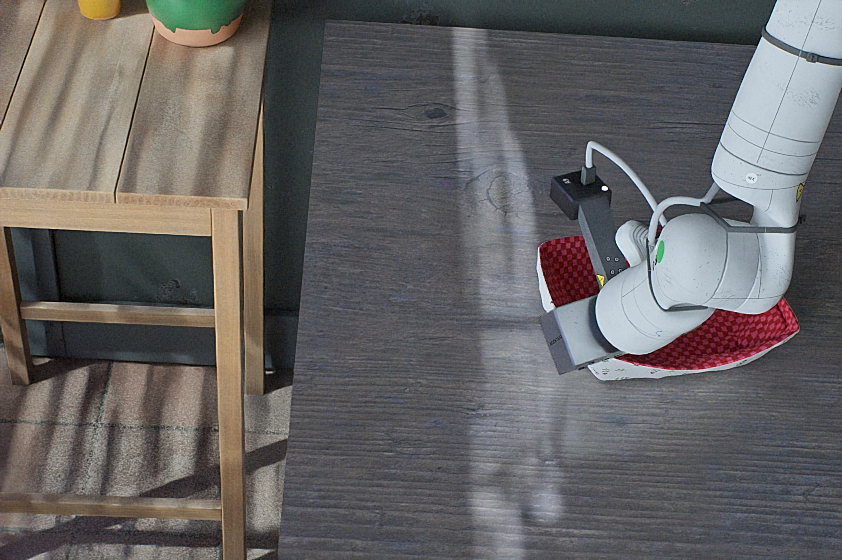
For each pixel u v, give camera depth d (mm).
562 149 1729
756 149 1026
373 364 1432
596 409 1408
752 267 1066
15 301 2249
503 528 1288
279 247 2265
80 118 1682
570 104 1803
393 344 1456
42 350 2407
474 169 1687
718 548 1289
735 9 1965
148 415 2348
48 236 2235
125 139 1658
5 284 2222
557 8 1966
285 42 2007
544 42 1908
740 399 1432
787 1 983
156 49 1803
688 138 1765
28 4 1860
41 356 2431
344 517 1285
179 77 1760
